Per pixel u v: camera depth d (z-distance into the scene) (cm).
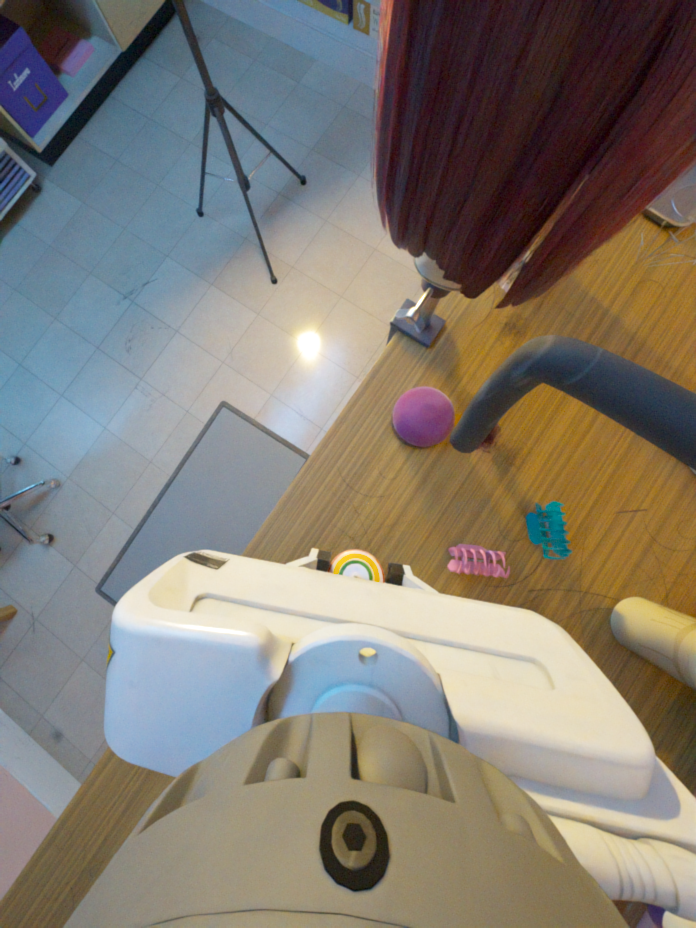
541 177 15.4
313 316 144.4
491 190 17.3
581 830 7.4
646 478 44.8
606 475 45.2
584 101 12.5
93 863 43.9
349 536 46.5
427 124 16.2
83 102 158.9
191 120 160.4
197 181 156.2
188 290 149.9
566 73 12.2
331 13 147.3
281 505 47.7
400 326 48.5
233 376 143.7
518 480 45.9
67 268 155.5
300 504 47.5
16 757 124.0
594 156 13.8
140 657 9.2
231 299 148.0
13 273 157.2
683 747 38.1
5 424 148.4
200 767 5.9
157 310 149.8
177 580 12.8
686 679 33.4
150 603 10.3
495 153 15.6
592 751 8.4
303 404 140.1
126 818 44.3
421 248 24.2
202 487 138.1
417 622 12.7
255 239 150.6
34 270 156.6
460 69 13.9
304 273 147.0
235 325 146.4
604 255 48.7
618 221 17.4
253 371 143.3
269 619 11.9
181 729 9.3
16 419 148.3
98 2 140.5
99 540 139.2
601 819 7.8
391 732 5.3
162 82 164.2
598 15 10.9
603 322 47.6
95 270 154.4
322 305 144.7
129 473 141.8
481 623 13.3
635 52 11.1
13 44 131.9
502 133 14.8
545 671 11.2
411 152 17.9
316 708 9.5
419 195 20.2
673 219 48.4
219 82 161.9
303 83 158.5
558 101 13.3
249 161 155.6
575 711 9.4
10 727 130.6
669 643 35.1
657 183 15.4
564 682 10.5
